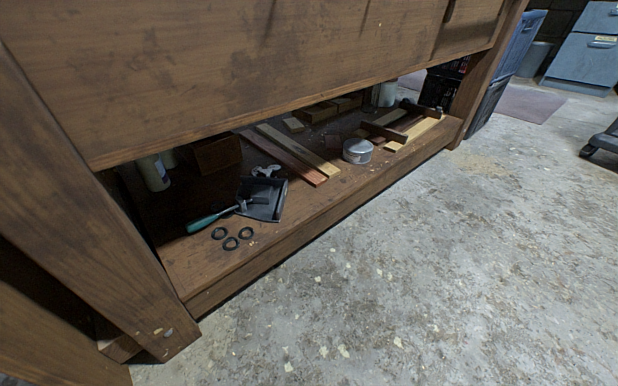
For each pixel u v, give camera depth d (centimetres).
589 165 112.6
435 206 90.6
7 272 31.0
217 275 50.3
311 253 74.1
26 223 24.6
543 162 114.4
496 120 151.5
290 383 49.5
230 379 50.0
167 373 50.7
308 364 52.1
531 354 53.7
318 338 56.0
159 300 41.7
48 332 32.4
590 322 59.0
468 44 78.0
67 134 25.1
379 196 94.8
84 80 23.9
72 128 25.1
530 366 52.0
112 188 74.9
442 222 84.3
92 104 25.2
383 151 89.2
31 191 23.6
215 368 51.4
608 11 165.8
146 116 29.0
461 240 78.3
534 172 108.0
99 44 23.4
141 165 64.4
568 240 78.5
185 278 49.5
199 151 71.4
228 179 75.5
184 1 26.0
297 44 37.5
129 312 38.8
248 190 70.1
